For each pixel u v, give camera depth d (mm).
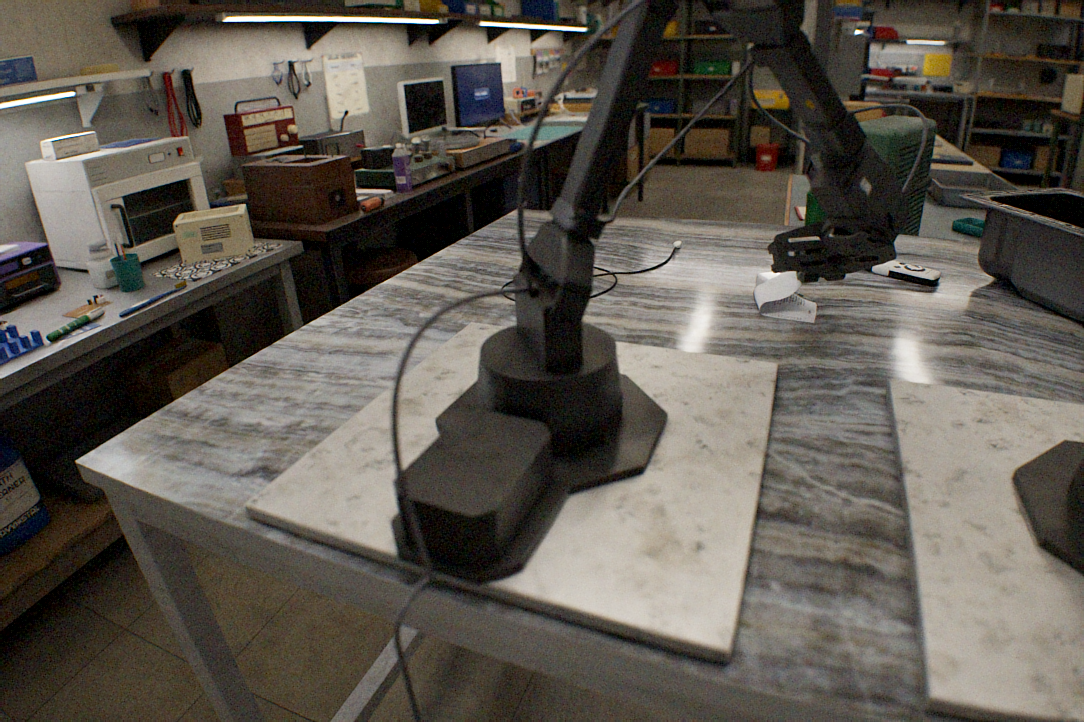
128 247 1419
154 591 645
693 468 513
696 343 757
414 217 2964
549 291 509
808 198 1579
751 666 357
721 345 750
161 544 617
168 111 1824
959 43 5528
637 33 432
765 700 343
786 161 6484
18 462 1290
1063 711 291
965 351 711
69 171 1349
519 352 538
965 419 558
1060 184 5471
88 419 1715
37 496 1342
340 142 2306
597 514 466
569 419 507
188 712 1204
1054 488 447
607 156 473
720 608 382
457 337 766
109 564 1596
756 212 4829
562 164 5254
